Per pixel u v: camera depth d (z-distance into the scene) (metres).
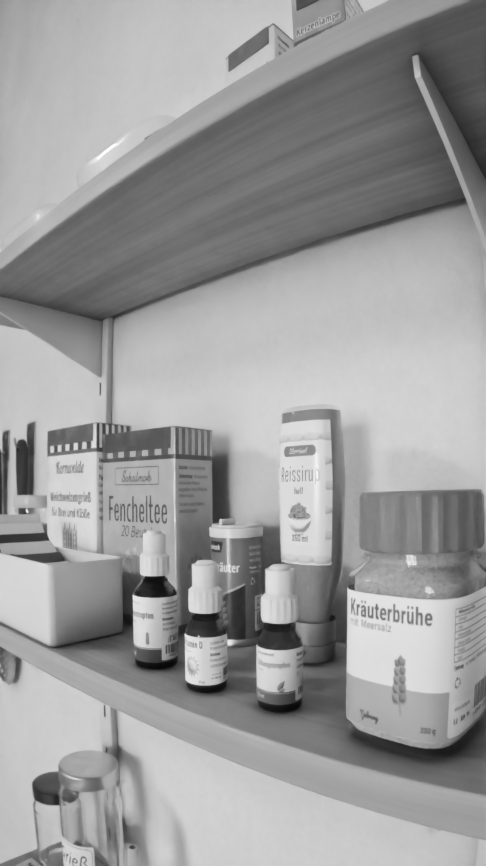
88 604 0.461
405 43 0.242
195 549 0.512
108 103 0.755
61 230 0.447
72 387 0.775
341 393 0.480
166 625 0.393
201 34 0.623
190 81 0.632
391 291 0.449
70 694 0.765
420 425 0.430
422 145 0.330
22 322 0.612
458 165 0.291
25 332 0.890
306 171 0.372
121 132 0.726
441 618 0.234
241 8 0.577
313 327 0.502
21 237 0.486
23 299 0.608
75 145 0.813
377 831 0.434
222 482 0.572
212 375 0.586
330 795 0.246
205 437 0.530
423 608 0.238
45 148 0.887
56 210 0.440
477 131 0.307
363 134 0.324
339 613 0.474
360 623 0.264
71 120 0.830
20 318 0.610
